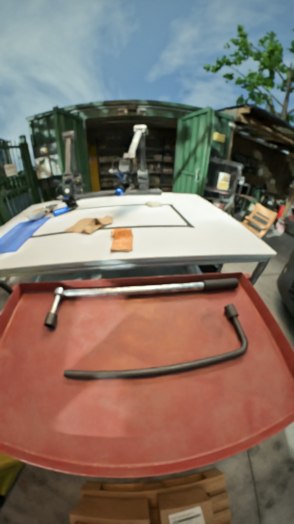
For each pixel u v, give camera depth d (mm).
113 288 410
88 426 181
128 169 710
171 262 582
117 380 255
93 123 2541
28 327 328
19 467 286
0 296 1416
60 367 264
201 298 420
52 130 1770
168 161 3819
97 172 3893
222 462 427
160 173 4471
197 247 587
